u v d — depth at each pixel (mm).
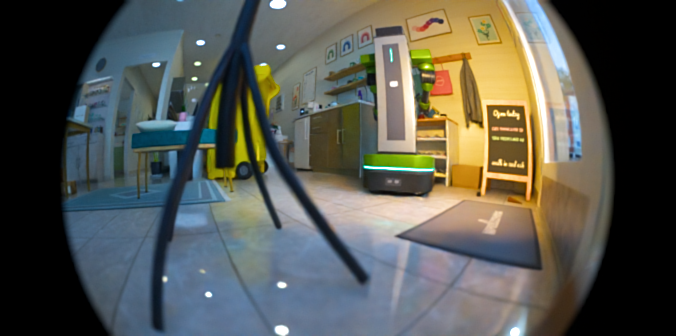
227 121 348
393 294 326
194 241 487
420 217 817
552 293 150
